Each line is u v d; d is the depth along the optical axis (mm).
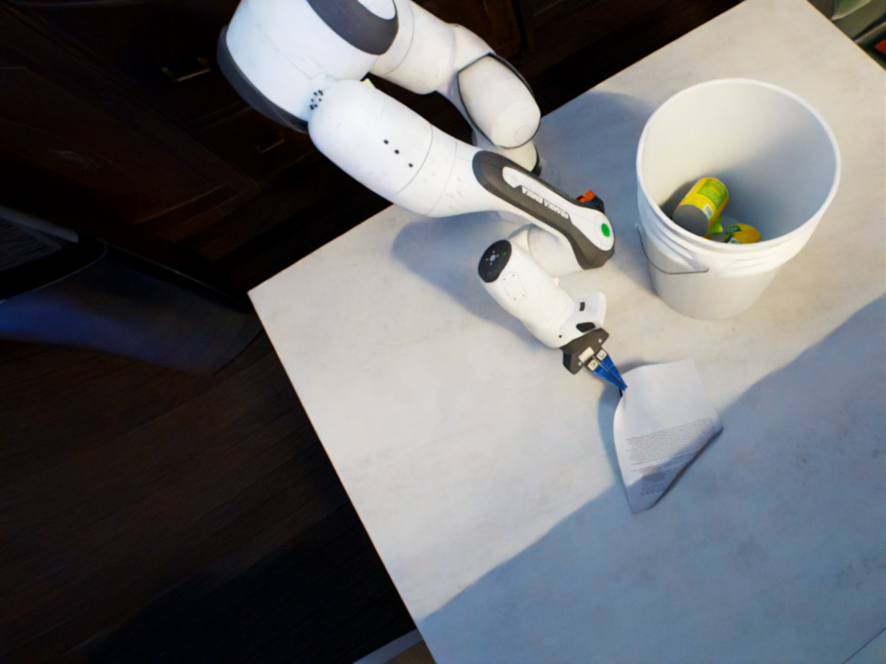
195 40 1536
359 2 526
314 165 2166
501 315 1117
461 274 1149
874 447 1003
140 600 1701
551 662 919
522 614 944
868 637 908
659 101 1262
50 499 1809
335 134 559
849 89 1249
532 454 1027
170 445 1841
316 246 2051
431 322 1119
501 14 1976
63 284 1410
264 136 1823
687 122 882
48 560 1755
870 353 1057
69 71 1514
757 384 1048
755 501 983
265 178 1950
